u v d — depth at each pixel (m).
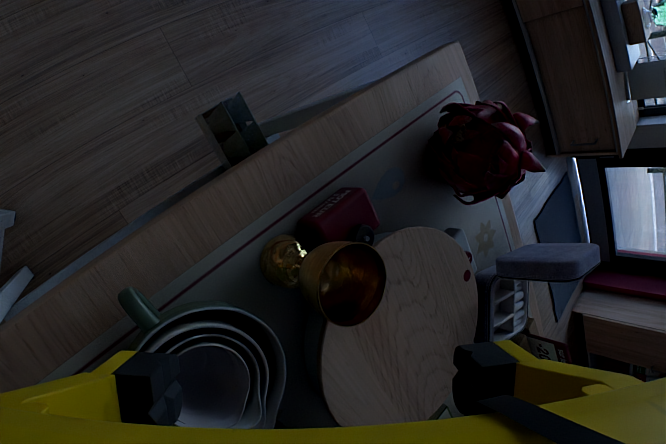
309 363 0.296
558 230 2.324
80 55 0.803
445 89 0.399
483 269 0.458
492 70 1.793
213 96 1.011
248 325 0.234
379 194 0.349
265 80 1.099
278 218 0.290
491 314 0.421
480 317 0.431
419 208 0.382
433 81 0.387
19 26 0.712
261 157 0.280
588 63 1.697
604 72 1.617
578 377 0.064
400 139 0.362
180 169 0.971
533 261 0.368
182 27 0.944
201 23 0.973
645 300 2.303
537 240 2.153
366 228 0.283
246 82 1.064
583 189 2.496
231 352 0.210
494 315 0.456
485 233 0.456
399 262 0.305
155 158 0.931
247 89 1.068
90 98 0.827
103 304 0.220
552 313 2.374
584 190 2.494
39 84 0.754
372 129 0.341
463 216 0.426
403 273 0.309
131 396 0.071
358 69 1.299
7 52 0.703
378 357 0.298
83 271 0.215
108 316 0.222
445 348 0.349
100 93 0.840
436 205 0.397
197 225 0.254
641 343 2.209
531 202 2.080
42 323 0.198
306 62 1.176
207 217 0.258
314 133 0.306
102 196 0.860
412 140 0.371
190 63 0.966
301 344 0.308
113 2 0.834
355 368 0.284
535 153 2.088
